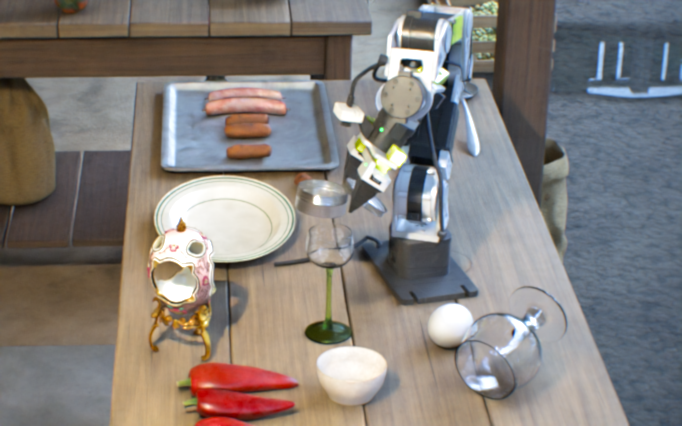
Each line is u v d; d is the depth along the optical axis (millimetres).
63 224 4366
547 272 2901
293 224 2994
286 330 2721
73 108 5587
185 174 3248
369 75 5865
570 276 4567
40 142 4403
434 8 2883
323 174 3255
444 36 2637
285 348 2670
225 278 2876
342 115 2639
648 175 5148
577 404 2529
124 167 4680
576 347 2678
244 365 2624
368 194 2646
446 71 2699
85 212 4428
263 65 4121
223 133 3419
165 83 3613
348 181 2751
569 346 2680
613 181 5108
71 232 4781
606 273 4584
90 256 4652
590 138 5395
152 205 3126
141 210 3107
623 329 4315
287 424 2477
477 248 2980
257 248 2919
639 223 4856
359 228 3047
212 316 2759
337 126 3460
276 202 3080
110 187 4565
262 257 2945
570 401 2537
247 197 3122
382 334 2711
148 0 4149
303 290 2840
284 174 3251
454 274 2870
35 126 4378
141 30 4014
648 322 4348
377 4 6527
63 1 4039
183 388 2563
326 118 3448
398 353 2658
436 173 2793
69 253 4667
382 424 2478
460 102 3578
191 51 4098
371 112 3527
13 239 4289
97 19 4025
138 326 2729
